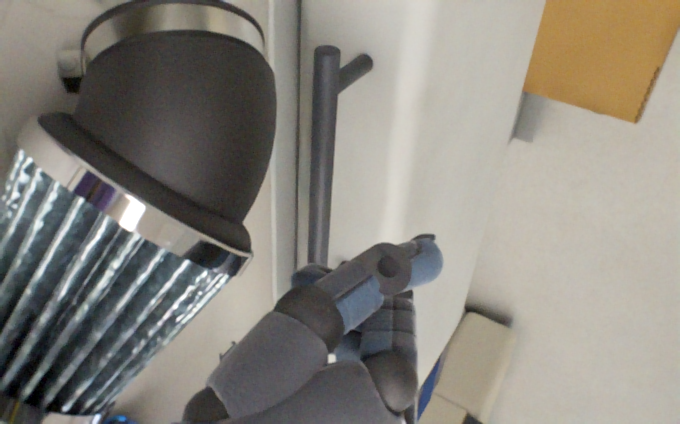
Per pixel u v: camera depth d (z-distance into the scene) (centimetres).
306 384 17.0
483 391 115.3
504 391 144.7
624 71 57.2
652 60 56.0
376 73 30.6
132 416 34.2
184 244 18.2
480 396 114.3
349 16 29.7
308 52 32.3
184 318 20.4
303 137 35.8
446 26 30.0
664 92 92.1
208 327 38.0
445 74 32.6
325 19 30.6
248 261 21.2
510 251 122.6
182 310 20.3
